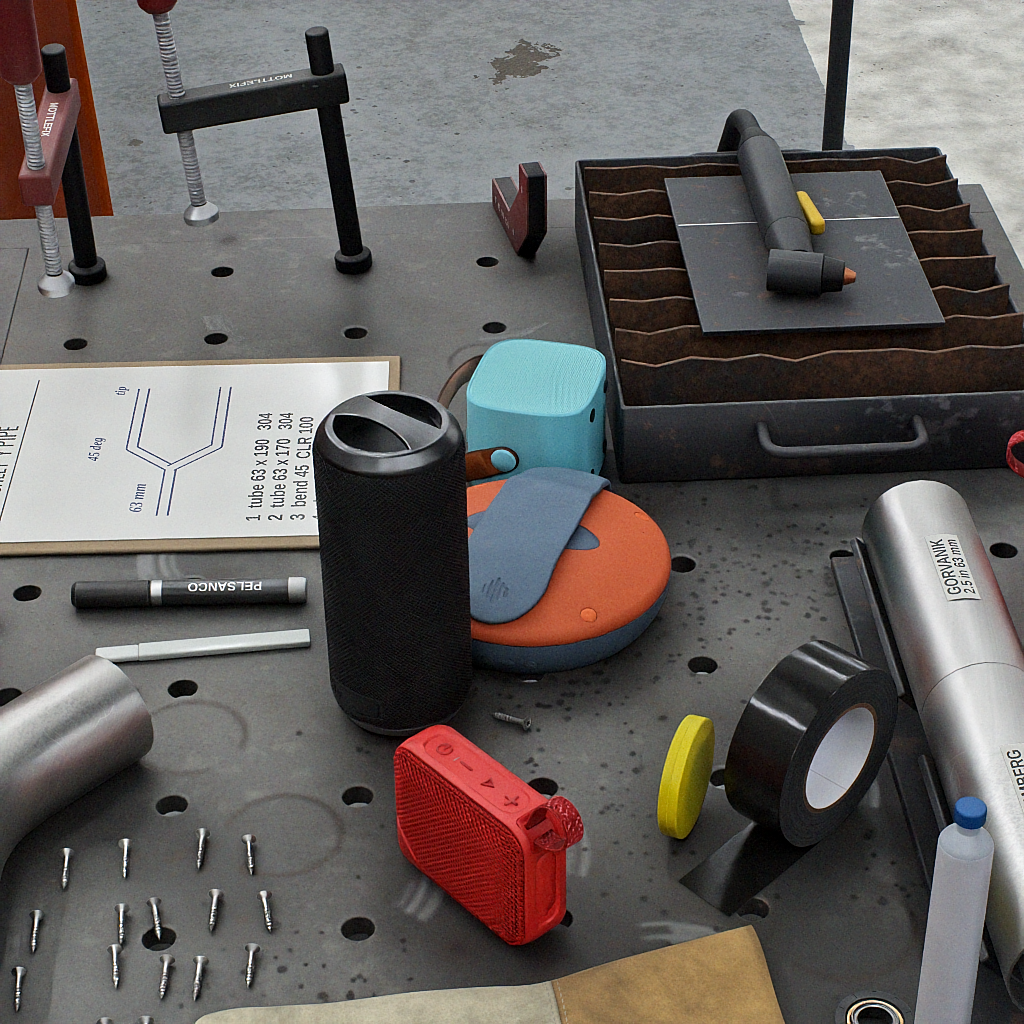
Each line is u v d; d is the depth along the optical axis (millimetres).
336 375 1599
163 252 1761
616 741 1280
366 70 4199
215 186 3817
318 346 1641
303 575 1413
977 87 4107
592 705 1306
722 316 1521
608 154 3900
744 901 1174
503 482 1422
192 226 1796
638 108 4051
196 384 1591
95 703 1225
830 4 4431
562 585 1322
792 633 1359
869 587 1312
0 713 1213
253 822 1228
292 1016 1099
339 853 1208
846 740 1220
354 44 4298
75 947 1154
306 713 1303
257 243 1772
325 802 1241
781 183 1611
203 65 4226
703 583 1401
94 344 1647
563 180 3821
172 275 1731
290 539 1438
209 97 1632
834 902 1174
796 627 1364
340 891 1184
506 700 1311
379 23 4380
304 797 1244
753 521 1455
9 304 1697
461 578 1235
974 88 4104
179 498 1475
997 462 1499
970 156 3878
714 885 1184
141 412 1562
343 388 1584
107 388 1588
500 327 1669
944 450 1491
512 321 1668
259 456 1515
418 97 4100
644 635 1359
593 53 4251
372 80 4163
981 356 1497
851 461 1491
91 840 1218
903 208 1658
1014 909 1061
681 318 1561
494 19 4389
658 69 4188
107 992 1128
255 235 1783
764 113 4028
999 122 3986
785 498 1476
